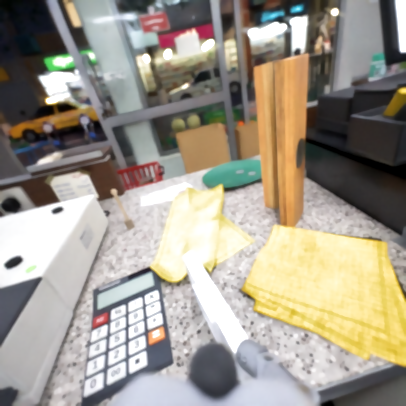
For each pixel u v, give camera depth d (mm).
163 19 1612
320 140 509
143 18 1590
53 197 694
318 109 554
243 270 365
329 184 503
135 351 276
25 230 430
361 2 1871
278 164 376
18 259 337
